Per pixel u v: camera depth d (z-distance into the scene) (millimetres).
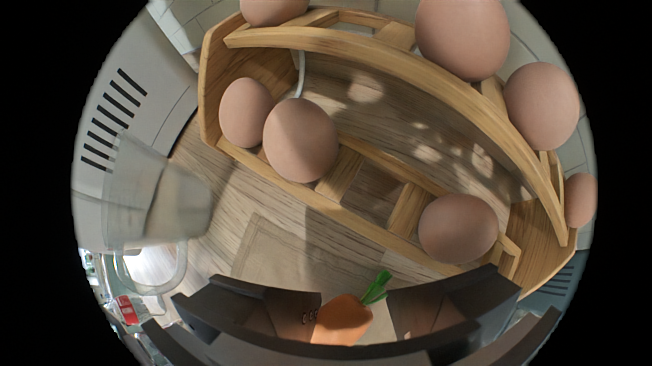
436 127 146
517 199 120
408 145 143
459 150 139
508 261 83
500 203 122
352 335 75
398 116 150
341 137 105
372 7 70
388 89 149
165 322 97
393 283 116
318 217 133
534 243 61
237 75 90
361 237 127
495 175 130
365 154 102
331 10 54
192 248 131
